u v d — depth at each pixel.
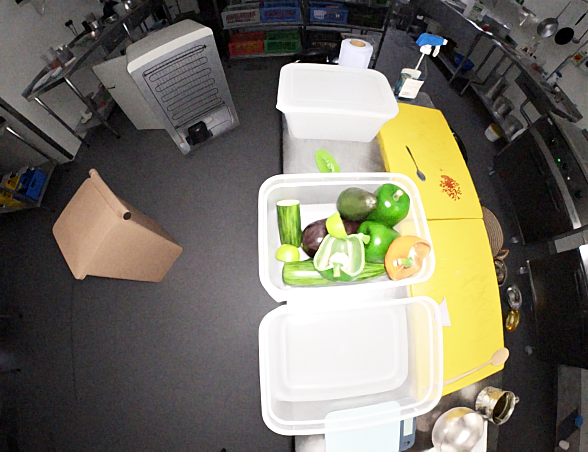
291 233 0.402
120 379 1.011
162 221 1.418
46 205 1.442
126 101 1.360
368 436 0.312
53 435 0.699
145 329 1.159
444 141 0.577
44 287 1.165
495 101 1.640
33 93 0.830
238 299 1.264
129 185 1.517
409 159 0.542
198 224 1.417
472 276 0.436
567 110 0.921
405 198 0.365
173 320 1.196
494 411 0.298
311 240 0.371
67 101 1.287
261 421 1.003
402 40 2.546
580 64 0.705
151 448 0.845
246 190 1.510
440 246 0.461
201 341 1.163
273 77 1.978
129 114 1.520
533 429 0.811
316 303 0.428
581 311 0.663
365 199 0.330
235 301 1.259
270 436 0.966
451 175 0.533
